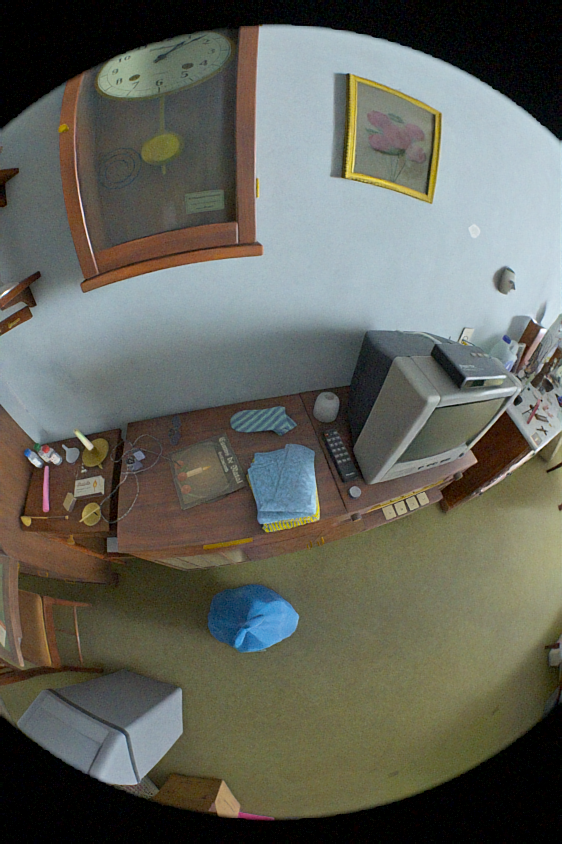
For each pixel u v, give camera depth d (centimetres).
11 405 52.4
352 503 58.6
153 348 58.1
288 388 82.5
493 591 87.0
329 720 53.0
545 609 60.4
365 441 57.9
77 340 48.2
